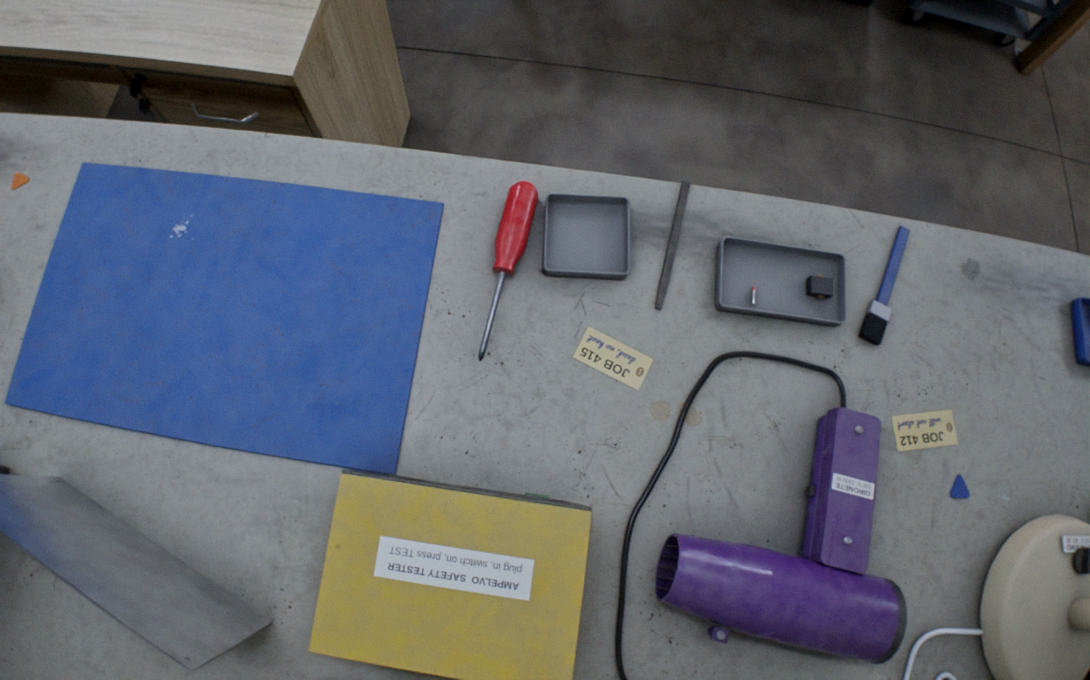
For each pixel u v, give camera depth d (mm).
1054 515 517
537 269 601
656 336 581
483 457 553
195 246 608
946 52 1730
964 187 1606
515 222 580
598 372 573
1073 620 451
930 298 588
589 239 606
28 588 523
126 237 612
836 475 501
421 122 1669
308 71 961
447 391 570
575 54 1723
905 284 592
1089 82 1716
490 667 431
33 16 885
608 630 513
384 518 460
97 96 1638
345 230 611
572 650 433
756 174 1617
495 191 624
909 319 583
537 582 446
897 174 1616
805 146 1639
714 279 596
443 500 463
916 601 512
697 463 550
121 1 886
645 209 616
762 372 571
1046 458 543
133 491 548
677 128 1656
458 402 567
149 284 598
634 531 535
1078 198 1598
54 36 872
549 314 588
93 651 509
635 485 545
